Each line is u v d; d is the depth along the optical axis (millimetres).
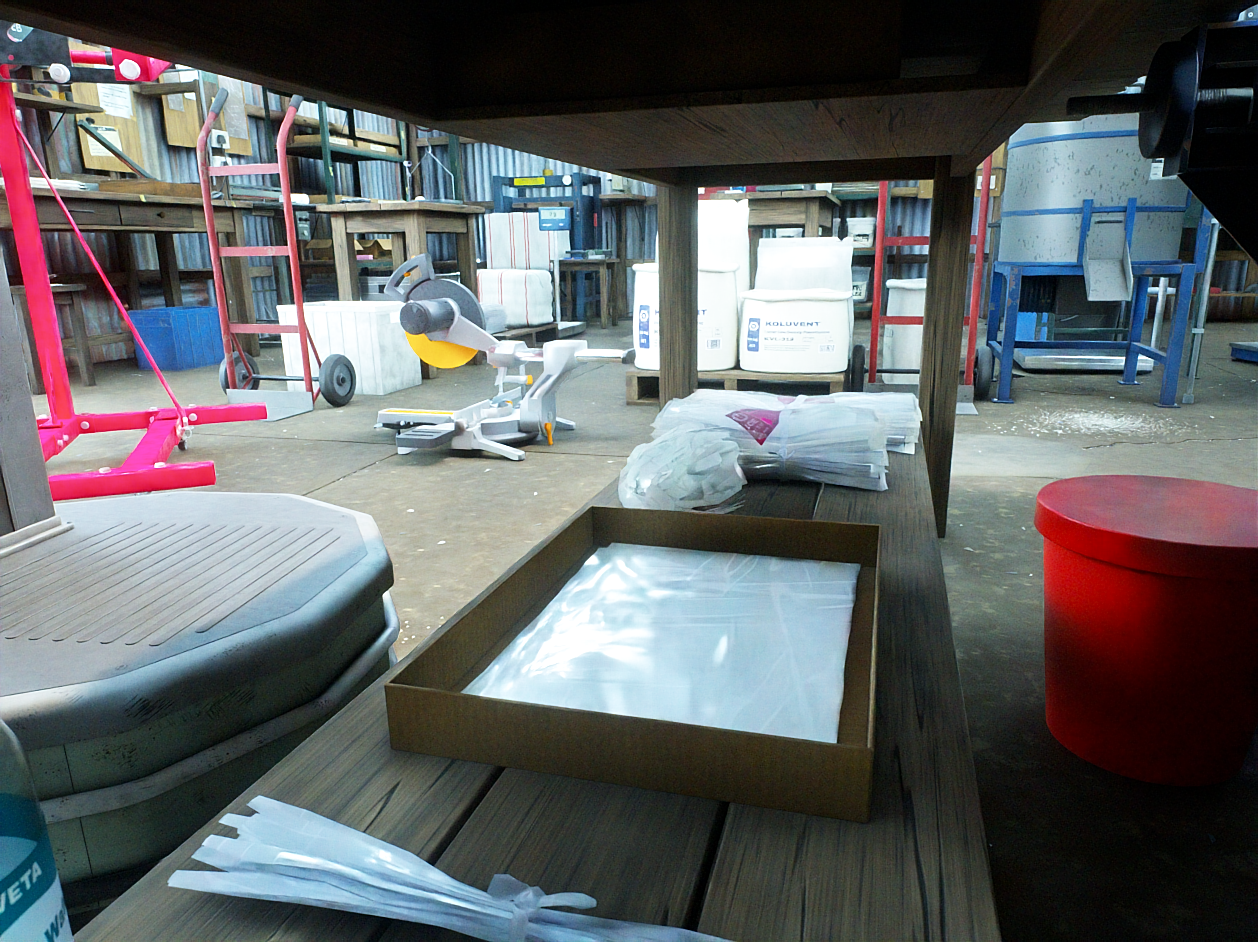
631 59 752
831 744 504
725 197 4518
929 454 1700
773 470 1234
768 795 524
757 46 722
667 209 1714
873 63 703
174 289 4997
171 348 4386
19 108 4293
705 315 3128
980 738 1032
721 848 493
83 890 661
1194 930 739
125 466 1867
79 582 847
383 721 630
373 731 617
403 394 3592
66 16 437
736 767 525
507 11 810
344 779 561
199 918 445
